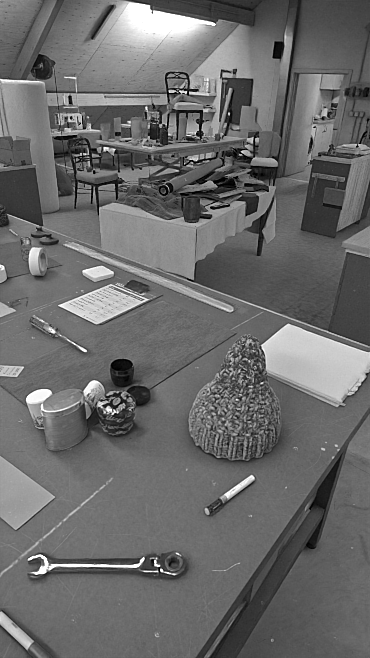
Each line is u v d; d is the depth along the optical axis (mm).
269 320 1544
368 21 6763
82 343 1357
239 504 869
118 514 839
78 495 873
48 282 1748
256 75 8138
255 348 944
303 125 8576
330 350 1365
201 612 693
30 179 4747
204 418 967
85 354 1304
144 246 3394
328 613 1559
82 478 909
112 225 3432
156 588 722
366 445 2283
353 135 7465
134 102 8637
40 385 1167
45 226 5290
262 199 4137
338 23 7019
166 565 742
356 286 2405
